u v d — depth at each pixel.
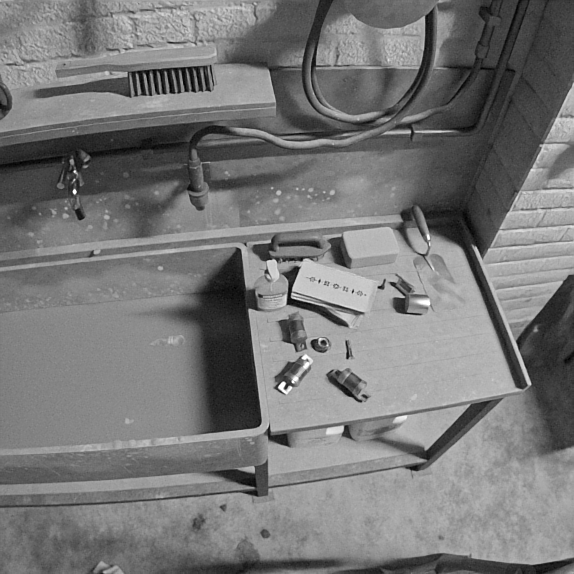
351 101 1.055
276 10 0.868
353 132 1.096
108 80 0.893
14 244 1.243
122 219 1.243
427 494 1.808
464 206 1.434
